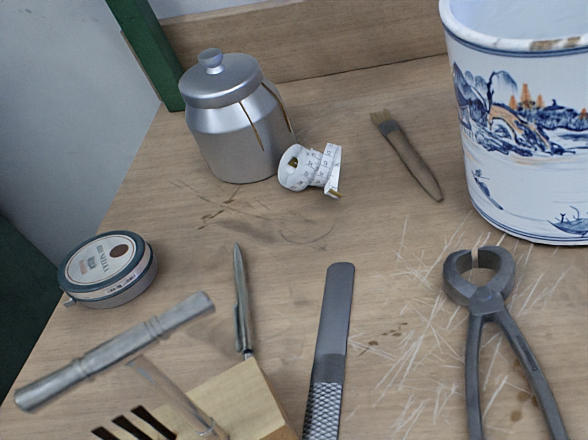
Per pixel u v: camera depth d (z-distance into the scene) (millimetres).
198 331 399
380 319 375
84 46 625
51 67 646
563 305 354
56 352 411
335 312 379
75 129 709
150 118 694
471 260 380
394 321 371
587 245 384
